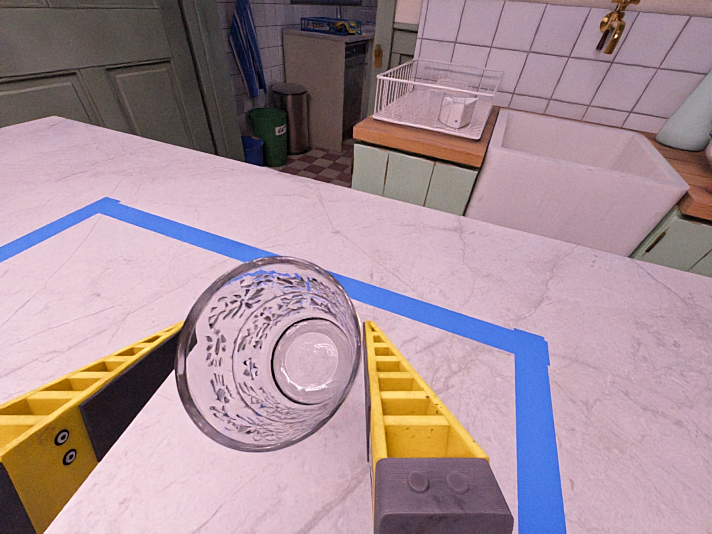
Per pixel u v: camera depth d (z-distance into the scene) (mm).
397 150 910
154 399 317
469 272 502
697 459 310
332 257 507
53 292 412
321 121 2823
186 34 1554
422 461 70
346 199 653
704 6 864
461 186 874
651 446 316
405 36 1198
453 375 361
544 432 319
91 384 104
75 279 432
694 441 323
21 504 75
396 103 1066
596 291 489
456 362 375
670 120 943
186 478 269
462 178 859
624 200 741
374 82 1326
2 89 1030
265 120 2317
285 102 2516
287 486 270
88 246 486
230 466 278
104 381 101
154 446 285
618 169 1005
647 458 307
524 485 282
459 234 583
